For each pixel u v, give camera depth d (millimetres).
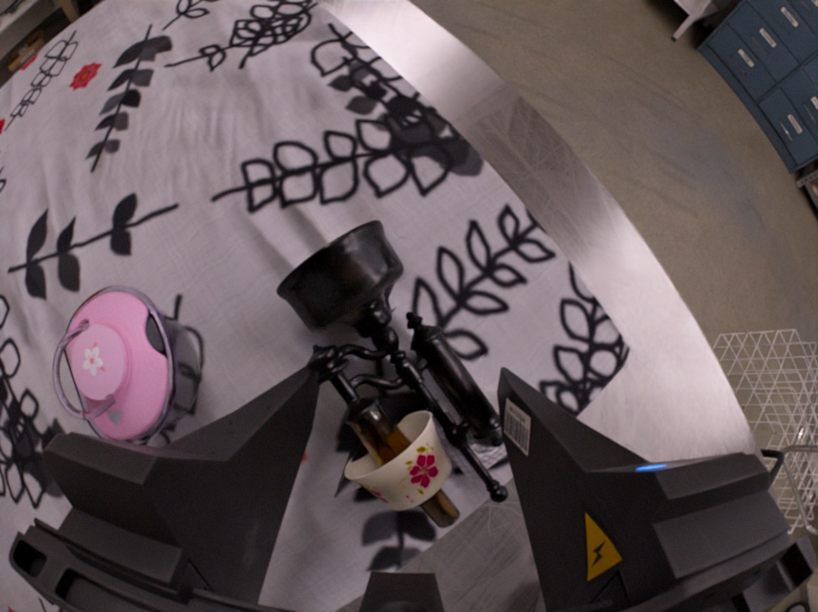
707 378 150
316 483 122
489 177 153
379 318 115
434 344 121
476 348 138
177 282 129
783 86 1173
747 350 1143
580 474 70
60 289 121
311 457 124
